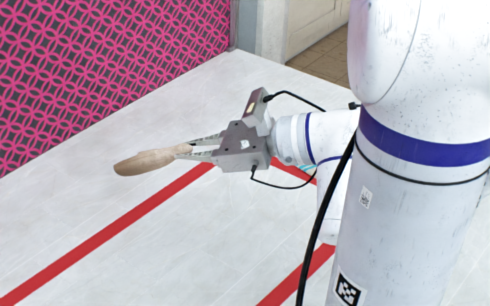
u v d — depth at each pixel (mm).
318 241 1462
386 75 502
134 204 1546
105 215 1512
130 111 1863
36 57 1529
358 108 1108
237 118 1847
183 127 1805
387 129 559
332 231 1026
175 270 1381
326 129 1097
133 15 1735
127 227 1482
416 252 620
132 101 1897
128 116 1842
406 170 567
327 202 749
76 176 1623
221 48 2139
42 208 1523
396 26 483
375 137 576
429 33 483
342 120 1094
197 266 1392
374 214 615
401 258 627
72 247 1424
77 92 1698
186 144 1228
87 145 1728
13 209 1516
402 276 642
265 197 1579
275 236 1472
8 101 1518
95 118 1800
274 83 2005
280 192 1595
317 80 2027
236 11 2083
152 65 1897
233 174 1646
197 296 1324
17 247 1416
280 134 1126
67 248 1421
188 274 1373
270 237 1469
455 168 557
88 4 1586
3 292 1308
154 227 1485
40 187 1584
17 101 1542
